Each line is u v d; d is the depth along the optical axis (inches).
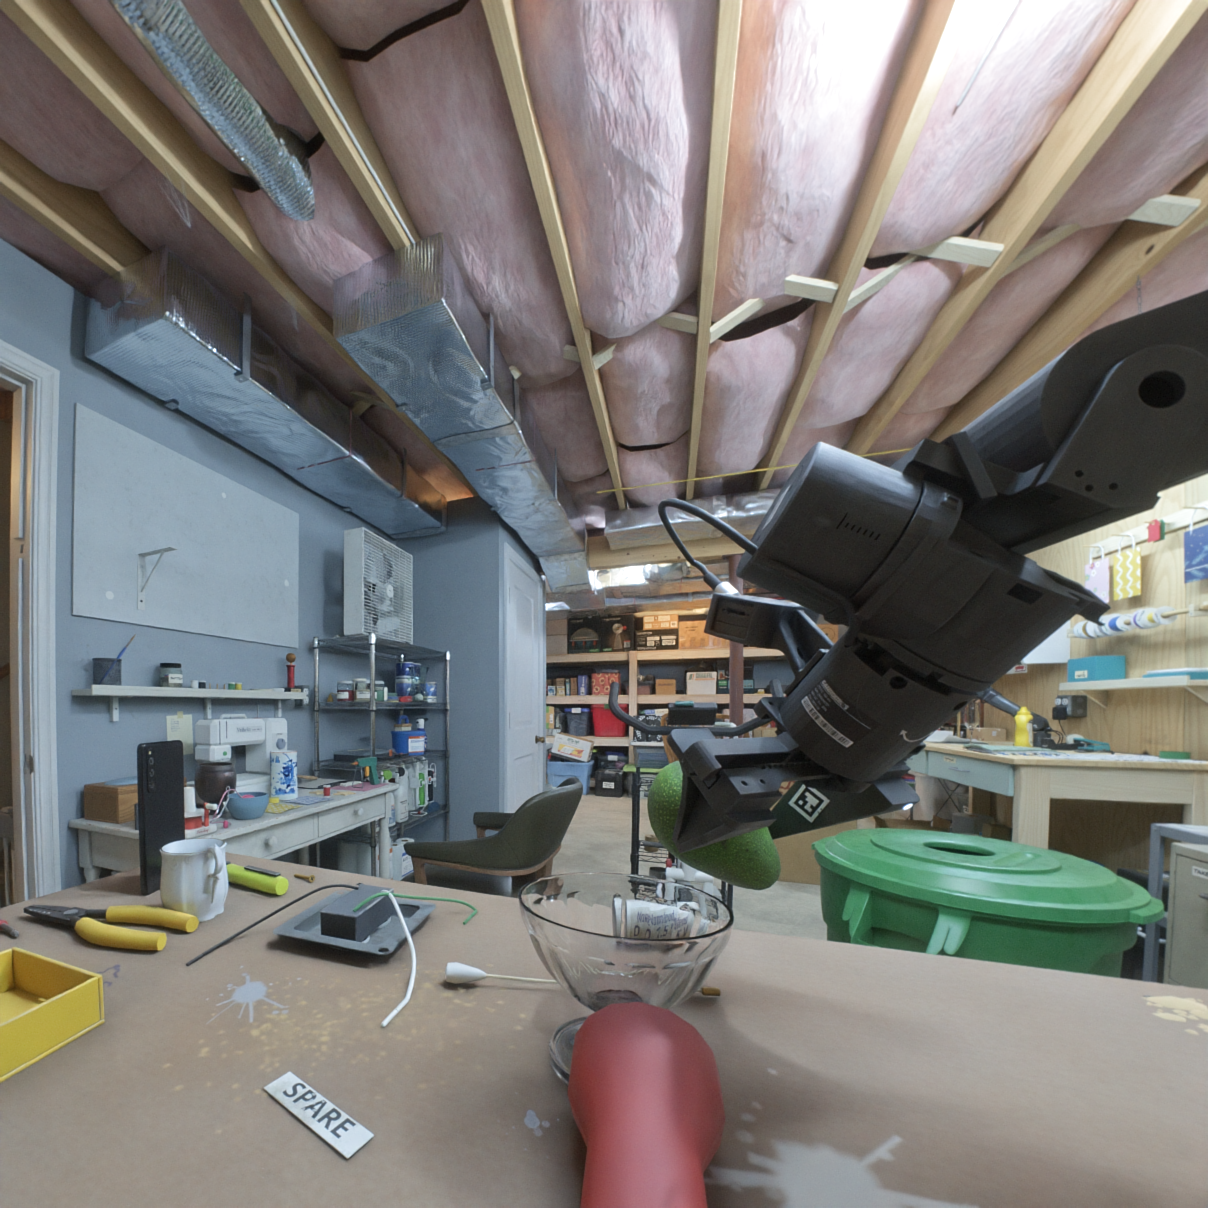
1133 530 74.39
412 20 38.54
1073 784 67.71
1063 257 56.27
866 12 35.19
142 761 19.52
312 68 38.04
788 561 8.04
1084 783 67.21
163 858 17.22
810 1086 9.41
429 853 70.84
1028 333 70.64
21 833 55.88
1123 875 62.90
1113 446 6.22
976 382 79.77
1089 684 78.58
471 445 82.72
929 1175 7.41
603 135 42.62
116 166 47.58
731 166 48.91
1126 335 6.32
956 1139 8.03
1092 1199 6.85
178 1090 9.45
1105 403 6.23
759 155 45.97
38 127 42.47
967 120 42.03
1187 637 66.91
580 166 45.84
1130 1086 8.95
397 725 114.04
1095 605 6.75
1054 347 65.81
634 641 259.07
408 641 112.55
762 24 36.56
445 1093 9.50
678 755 10.38
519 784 138.33
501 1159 8.01
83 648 60.65
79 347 58.90
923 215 50.78
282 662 93.44
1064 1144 7.80
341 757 98.50
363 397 87.09
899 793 10.86
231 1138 8.37
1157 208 47.36
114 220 55.17
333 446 81.93
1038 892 36.10
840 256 57.49
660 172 45.65
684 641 243.55
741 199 51.54
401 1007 12.27
